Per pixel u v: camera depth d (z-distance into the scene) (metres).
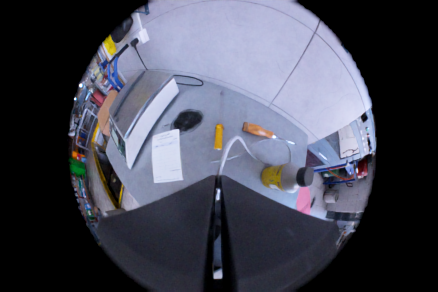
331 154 0.416
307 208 0.943
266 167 0.261
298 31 0.055
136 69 0.363
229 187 0.051
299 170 0.129
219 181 0.085
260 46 0.148
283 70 0.175
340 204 0.556
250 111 0.311
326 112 0.173
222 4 0.056
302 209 0.947
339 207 0.546
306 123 0.272
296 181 0.129
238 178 0.254
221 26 0.125
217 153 0.269
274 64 0.175
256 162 0.267
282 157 0.275
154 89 0.207
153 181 0.236
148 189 0.228
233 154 0.270
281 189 0.165
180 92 0.322
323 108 0.173
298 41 0.079
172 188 0.236
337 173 0.694
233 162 0.264
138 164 0.244
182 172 0.247
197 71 0.311
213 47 0.197
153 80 0.219
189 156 0.263
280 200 0.239
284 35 0.088
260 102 0.327
